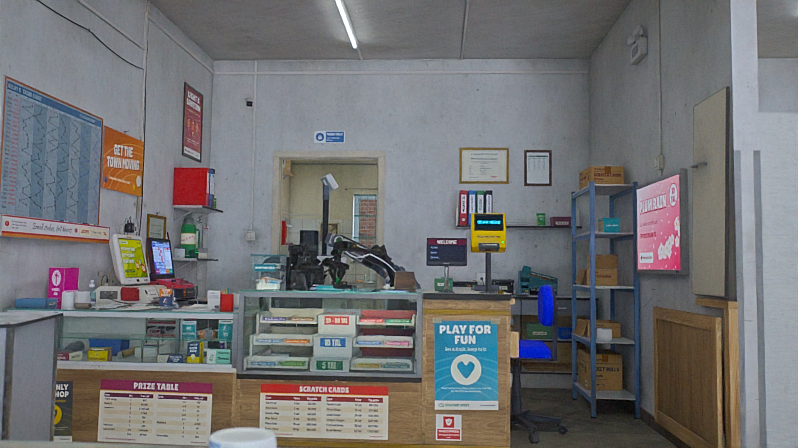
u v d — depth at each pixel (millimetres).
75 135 4196
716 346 3327
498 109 6591
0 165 3474
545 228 6258
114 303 4019
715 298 3537
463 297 3338
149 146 5295
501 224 3427
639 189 4763
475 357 3332
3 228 3422
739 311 3276
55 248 4002
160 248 4821
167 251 4938
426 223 6555
